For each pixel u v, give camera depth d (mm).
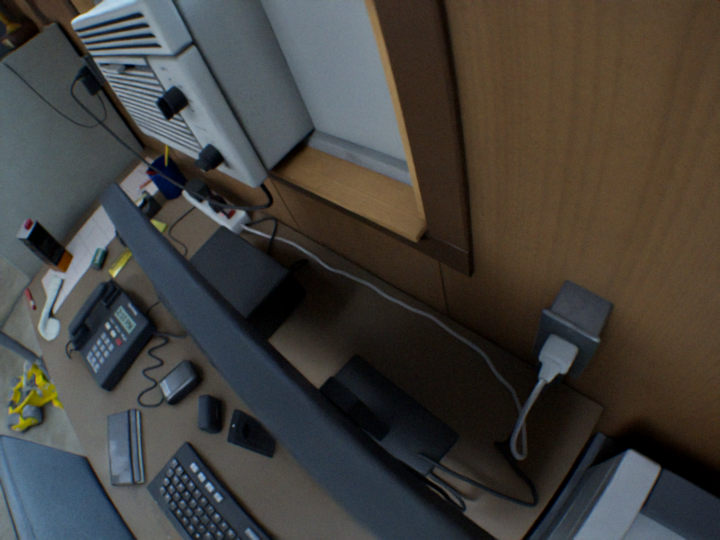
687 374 353
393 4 255
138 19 353
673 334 332
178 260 305
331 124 563
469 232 450
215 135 497
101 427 741
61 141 1041
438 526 165
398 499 177
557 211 337
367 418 515
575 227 335
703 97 163
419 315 713
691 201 222
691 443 438
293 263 794
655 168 229
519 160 322
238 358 241
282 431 209
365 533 544
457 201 407
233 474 636
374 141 530
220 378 740
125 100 667
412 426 600
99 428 741
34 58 834
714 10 130
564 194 315
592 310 376
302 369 712
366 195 538
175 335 791
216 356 245
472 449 576
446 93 300
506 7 214
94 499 703
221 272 752
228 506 591
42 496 562
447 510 230
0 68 780
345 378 669
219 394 723
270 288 704
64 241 1149
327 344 726
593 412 554
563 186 309
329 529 558
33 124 927
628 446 604
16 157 925
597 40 190
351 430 250
